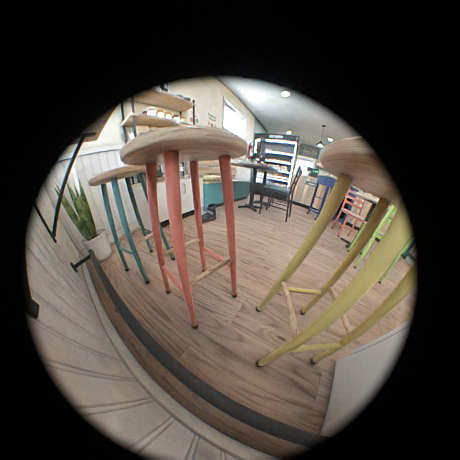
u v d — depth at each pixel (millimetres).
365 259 1048
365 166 61
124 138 610
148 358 401
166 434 124
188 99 594
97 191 721
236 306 607
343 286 702
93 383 114
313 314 557
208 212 1370
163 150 150
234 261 478
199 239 578
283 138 1925
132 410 132
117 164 736
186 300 399
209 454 114
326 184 1491
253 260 882
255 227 1340
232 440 197
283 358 415
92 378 122
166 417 184
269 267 831
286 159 2582
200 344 467
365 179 95
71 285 307
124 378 217
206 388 181
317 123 1301
